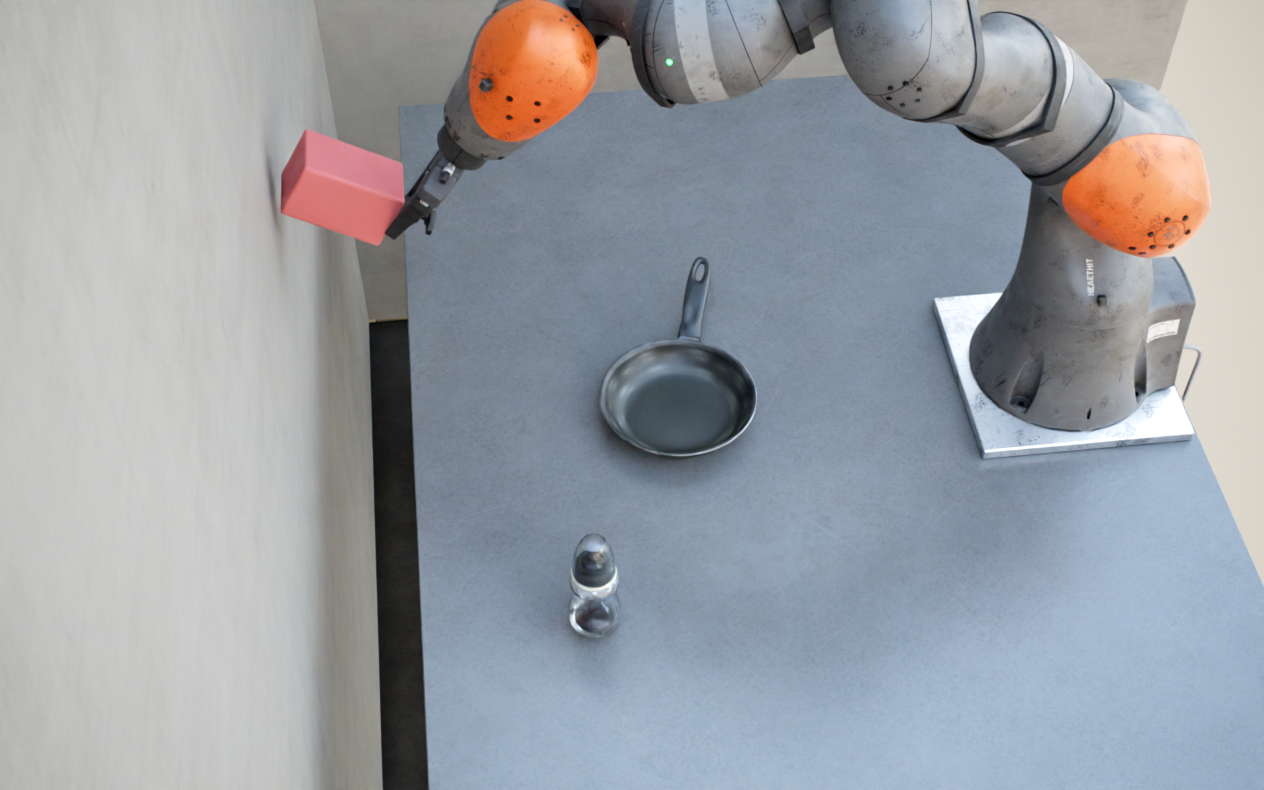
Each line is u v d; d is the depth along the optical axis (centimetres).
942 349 229.0
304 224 234.0
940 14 164.3
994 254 241.3
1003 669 195.8
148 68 129.1
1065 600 202.2
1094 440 216.5
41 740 83.9
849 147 256.3
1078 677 195.2
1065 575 204.6
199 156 149.3
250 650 152.1
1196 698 193.5
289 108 228.5
